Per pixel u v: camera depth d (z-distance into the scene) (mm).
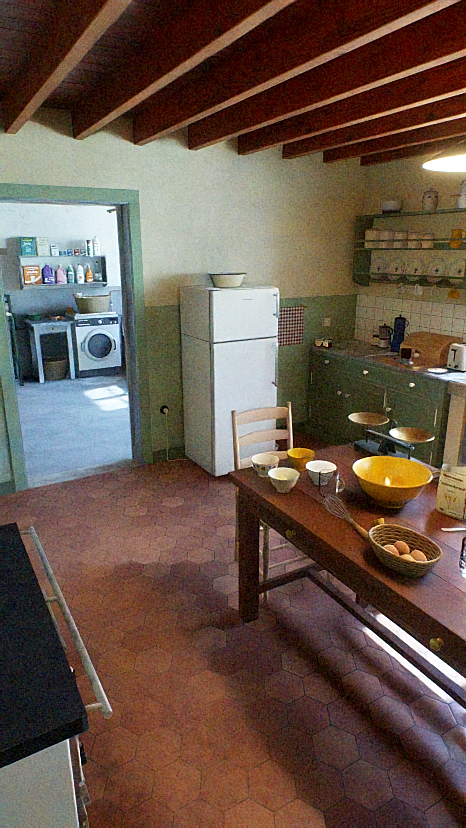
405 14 1673
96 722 2017
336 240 4833
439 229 4220
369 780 1793
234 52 2463
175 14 2059
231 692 2150
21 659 1251
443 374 3773
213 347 3784
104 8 1612
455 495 1949
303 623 2543
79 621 2564
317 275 4826
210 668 2274
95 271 7638
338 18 1917
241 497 2388
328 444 4857
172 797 1740
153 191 3894
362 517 1983
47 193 3533
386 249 4468
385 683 2191
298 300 4790
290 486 2156
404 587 1574
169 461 4486
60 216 7221
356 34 1856
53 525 3456
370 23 1796
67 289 7507
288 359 4902
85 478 4161
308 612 2620
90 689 2168
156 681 2207
